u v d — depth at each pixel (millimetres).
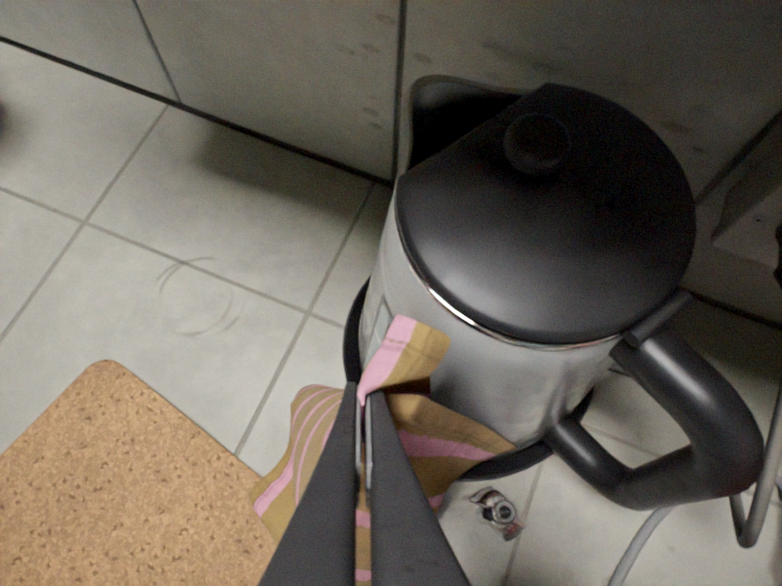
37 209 466
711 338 436
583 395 299
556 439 344
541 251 209
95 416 402
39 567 367
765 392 422
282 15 359
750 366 429
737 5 248
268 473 391
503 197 217
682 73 286
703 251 397
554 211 215
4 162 481
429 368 168
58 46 499
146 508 381
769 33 253
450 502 389
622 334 211
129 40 449
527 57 313
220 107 480
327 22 349
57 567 367
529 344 208
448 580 108
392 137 423
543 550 380
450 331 226
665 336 217
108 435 397
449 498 390
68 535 374
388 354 165
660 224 216
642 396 419
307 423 283
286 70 404
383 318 280
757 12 248
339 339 430
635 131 233
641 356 218
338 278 449
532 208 215
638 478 285
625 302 206
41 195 471
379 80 375
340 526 119
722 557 380
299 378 419
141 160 485
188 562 369
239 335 430
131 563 369
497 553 378
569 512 389
